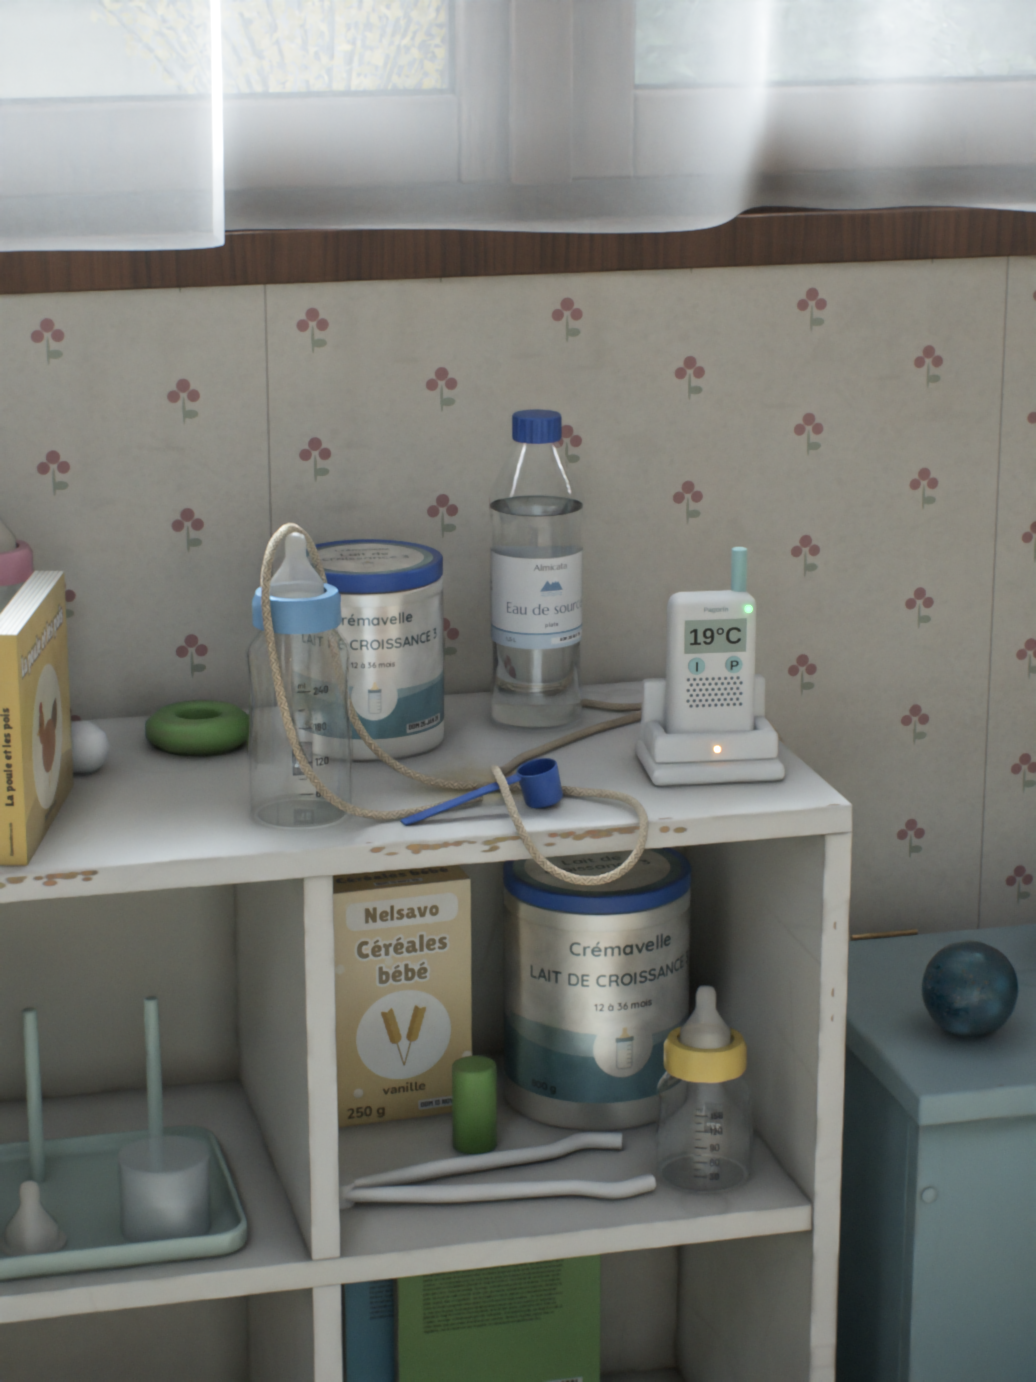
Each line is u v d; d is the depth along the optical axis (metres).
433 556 1.984
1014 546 2.206
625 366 2.097
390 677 1.953
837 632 2.191
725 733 1.926
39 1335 2.170
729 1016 2.108
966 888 2.274
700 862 2.151
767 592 2.169
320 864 1.808
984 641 2.221
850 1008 2.090
